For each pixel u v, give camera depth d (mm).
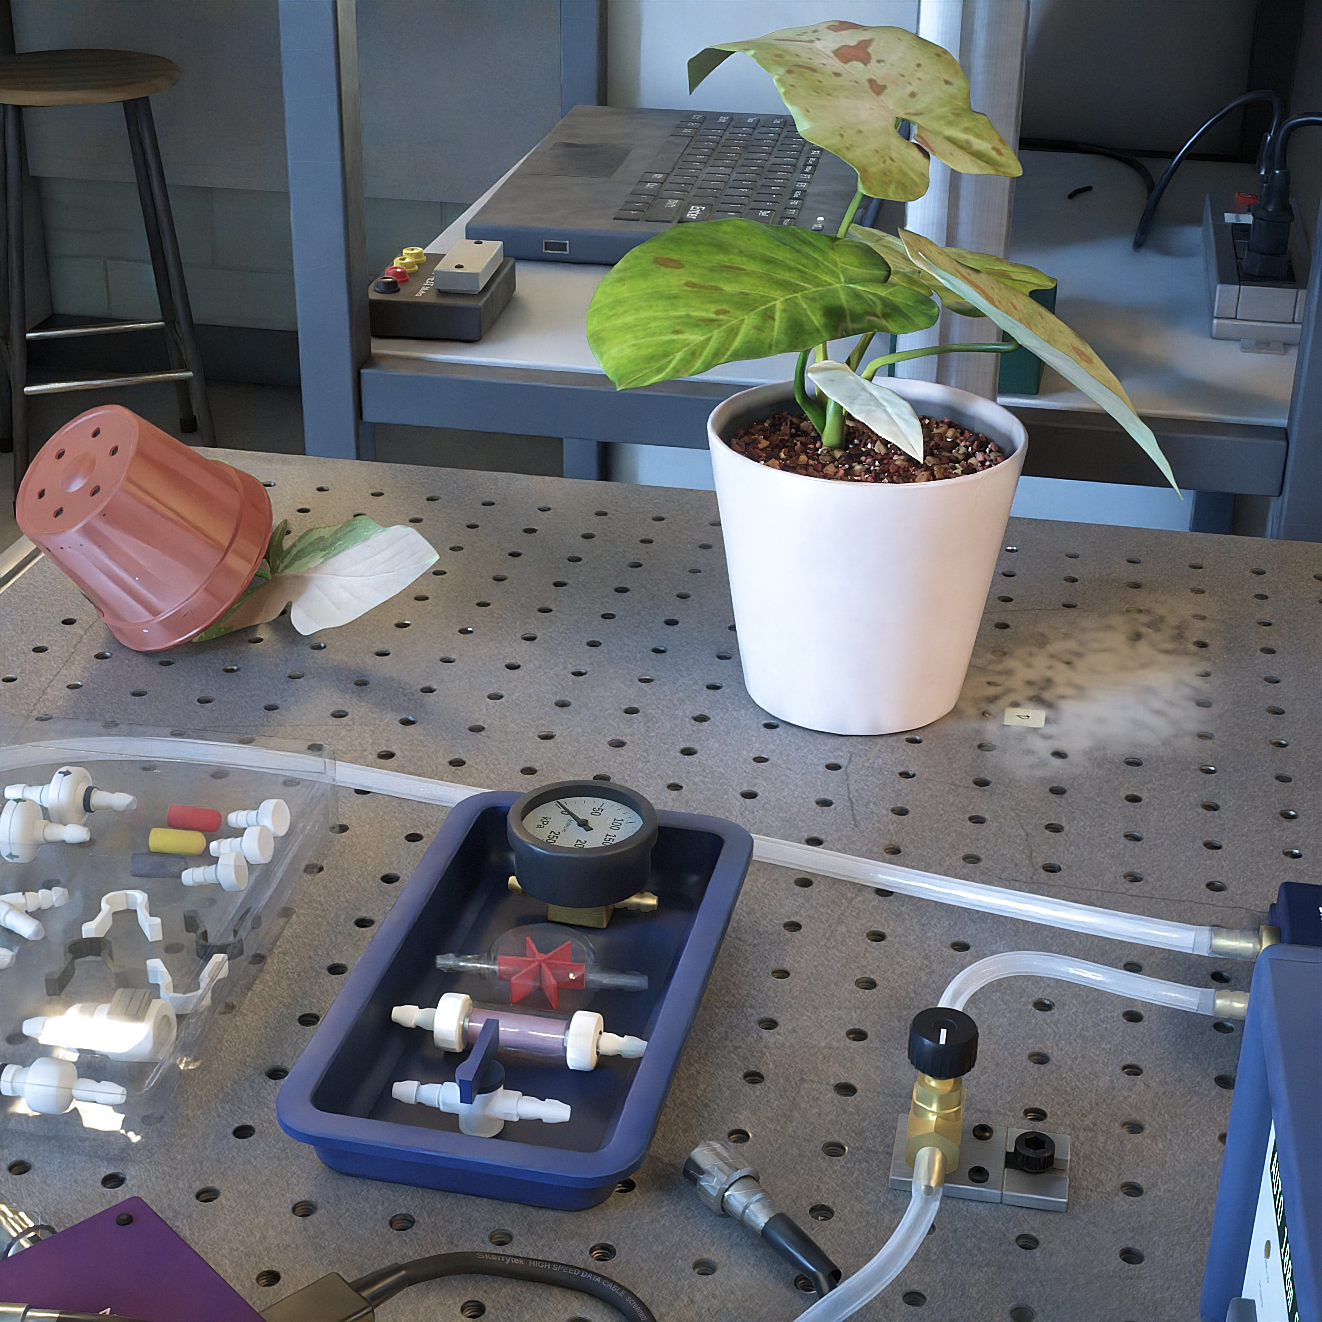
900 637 733
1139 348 1148
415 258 1194
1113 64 1543
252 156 3565
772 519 719
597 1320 501
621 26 1599
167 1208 534
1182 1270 519
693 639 825
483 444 3529
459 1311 503
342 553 804
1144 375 1109
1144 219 1257
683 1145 558
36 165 3645
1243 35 1518
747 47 707
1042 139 1559
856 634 731
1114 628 839
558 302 1207
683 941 635
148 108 3092
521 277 1249
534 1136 556
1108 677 800
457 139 3486
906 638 733
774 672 755
